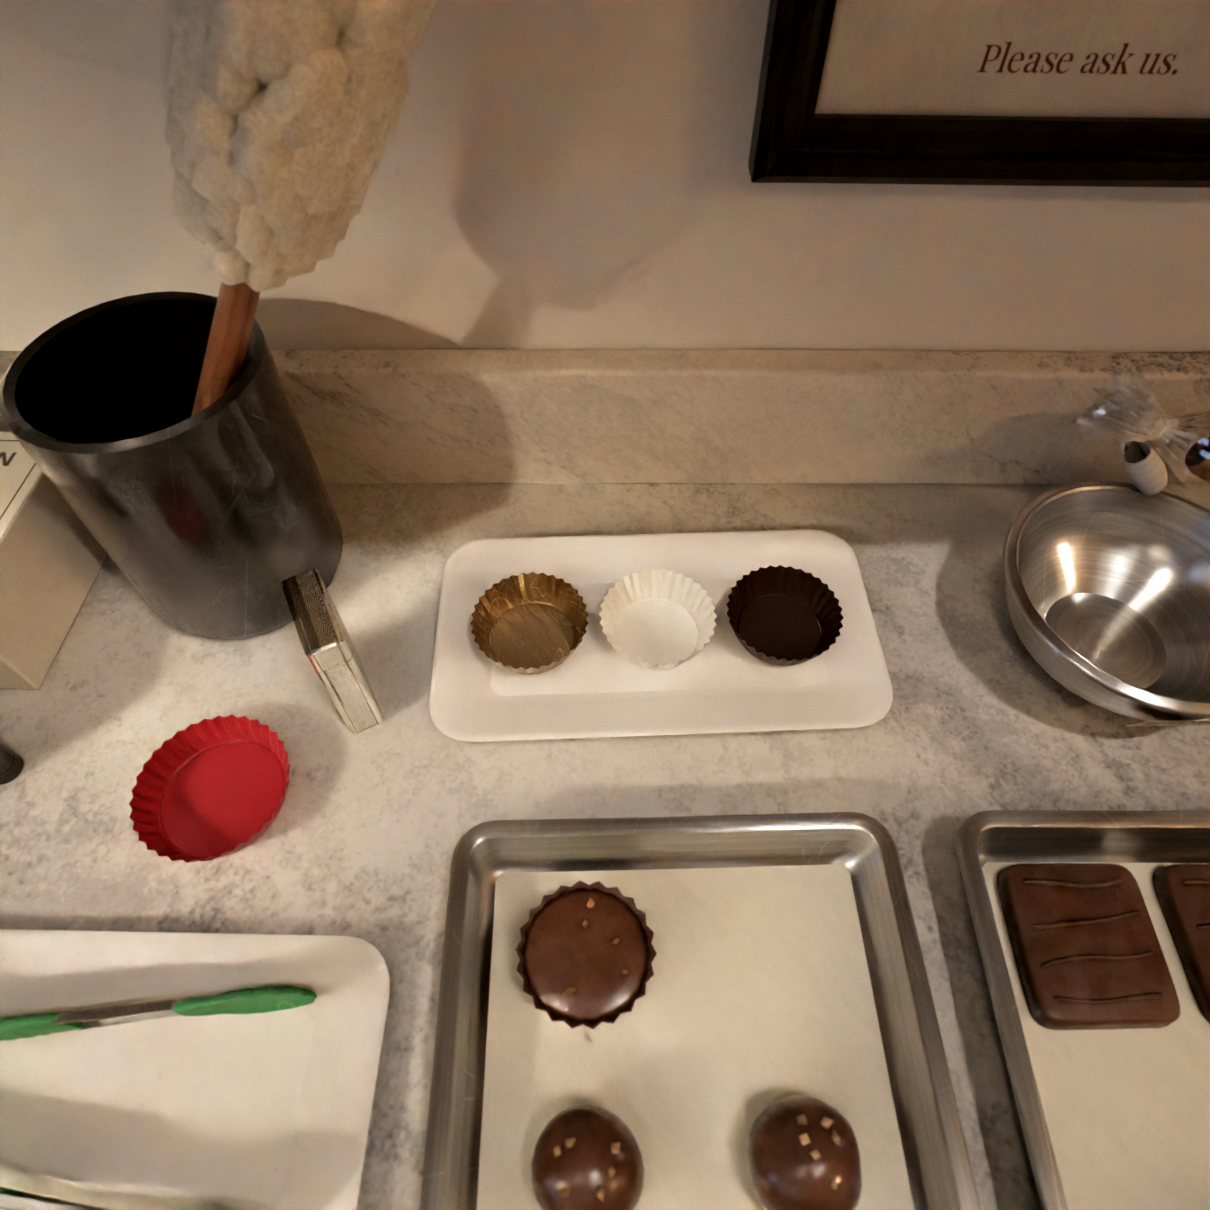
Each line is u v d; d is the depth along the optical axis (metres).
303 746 0.359
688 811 0.343
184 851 0.329
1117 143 0.314
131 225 0.350
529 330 0.397
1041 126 0.313
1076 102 0.309
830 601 0.388
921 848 0.334
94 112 0.312
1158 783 0.352
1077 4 0.283
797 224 0.354
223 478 0.315
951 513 0.446
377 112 0.224
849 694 0.368
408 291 0.378
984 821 0.317
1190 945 0.301
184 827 0.335
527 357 0.397
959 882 0.326
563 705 0.365
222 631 0.377
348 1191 0.257
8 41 0.292
